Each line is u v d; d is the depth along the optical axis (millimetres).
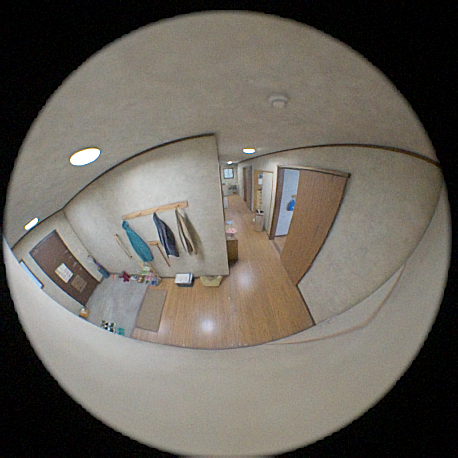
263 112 419
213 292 1893
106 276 1947
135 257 1754
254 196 4212
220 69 113
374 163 289
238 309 1585
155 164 930
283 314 1387
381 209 340
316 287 1217
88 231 1256
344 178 633
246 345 1077
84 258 1410
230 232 2423
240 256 2645
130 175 932
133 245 1350
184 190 1163
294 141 935
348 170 577
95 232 1302
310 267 1399
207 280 1968
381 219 352
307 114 321
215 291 1910
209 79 159
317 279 1216
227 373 166
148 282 2041
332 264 959
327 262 1047
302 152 1154
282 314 1391
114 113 148
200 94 243
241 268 2336
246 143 1318
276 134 811
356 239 631
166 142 799
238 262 2490
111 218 1211
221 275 2160
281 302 1573
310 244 1355
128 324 1162
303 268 1530
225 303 1696
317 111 256
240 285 1985
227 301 1726
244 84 192
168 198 1194
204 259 1853
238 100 312
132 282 1991
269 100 272
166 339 1110
